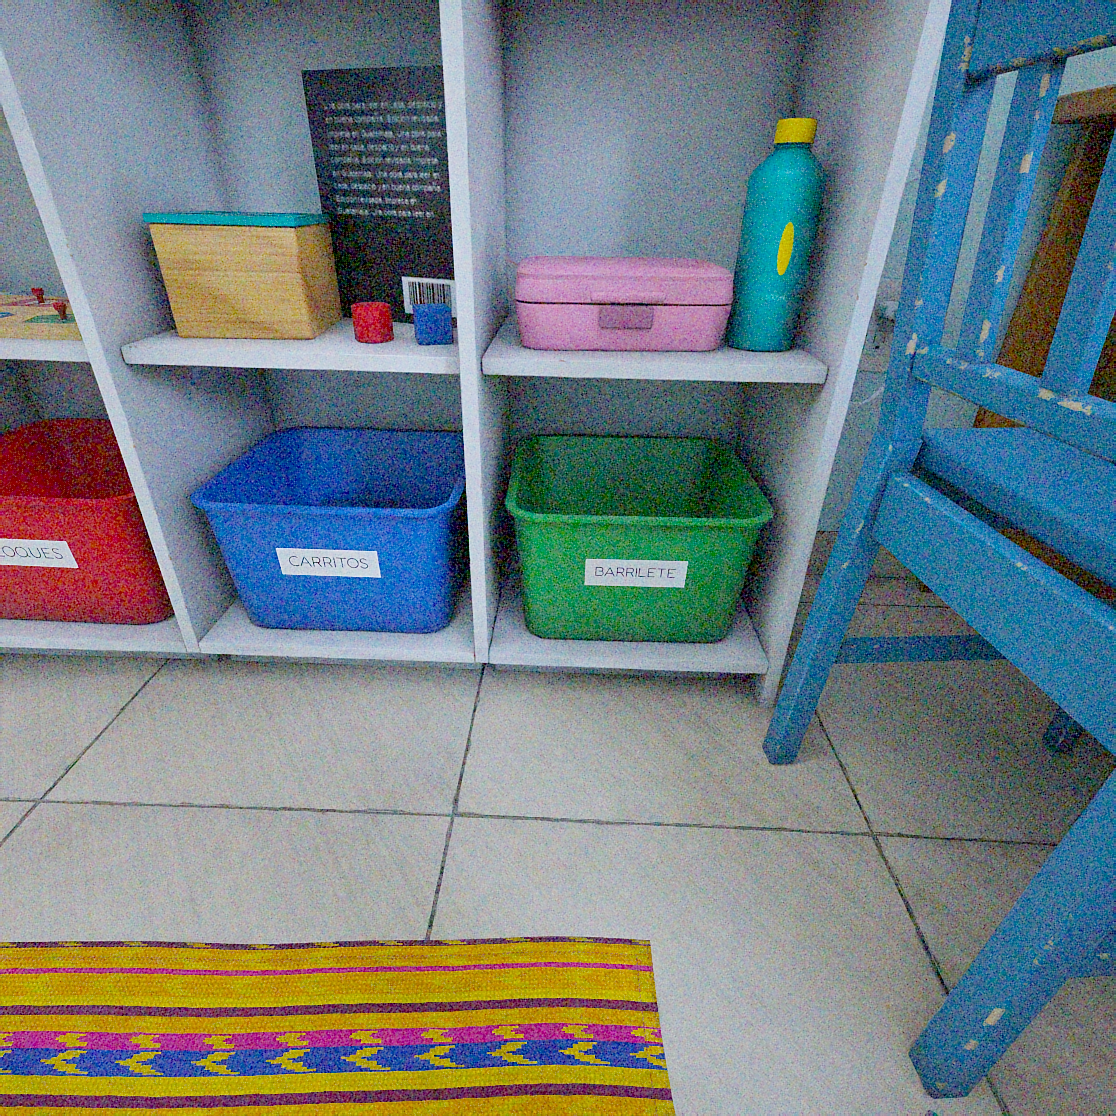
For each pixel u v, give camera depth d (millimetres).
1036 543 934
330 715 729
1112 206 310
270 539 687
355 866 567
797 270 591
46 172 511
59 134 523
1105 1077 445
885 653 617
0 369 852
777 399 723
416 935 516
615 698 761
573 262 619
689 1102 426
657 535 666
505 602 818
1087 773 678
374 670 799
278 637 746
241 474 764
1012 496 422
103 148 570
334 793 635
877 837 603
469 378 575
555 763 673
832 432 586
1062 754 700
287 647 733
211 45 702
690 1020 467
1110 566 356
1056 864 345
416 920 526
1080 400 339
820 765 678
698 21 677
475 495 631
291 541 687
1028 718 747
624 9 674
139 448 626
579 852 583
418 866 568
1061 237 743
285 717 725
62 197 527
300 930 518
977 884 565
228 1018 462
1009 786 660
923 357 458
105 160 573
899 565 1006
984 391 402
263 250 598
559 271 582
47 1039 451
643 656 727
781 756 669
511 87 709
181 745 687
